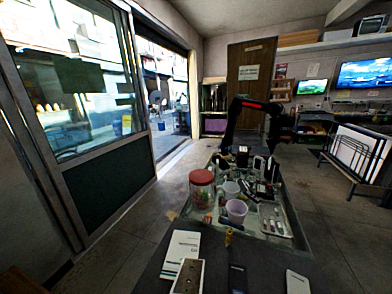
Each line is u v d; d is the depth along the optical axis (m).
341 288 1.009
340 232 1.392
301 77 3.464
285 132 0.726
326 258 1.188
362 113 3.044
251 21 3.112
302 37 2.881
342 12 2.444
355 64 2.958
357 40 2.613
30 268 0.970
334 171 2.384
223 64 3.986
